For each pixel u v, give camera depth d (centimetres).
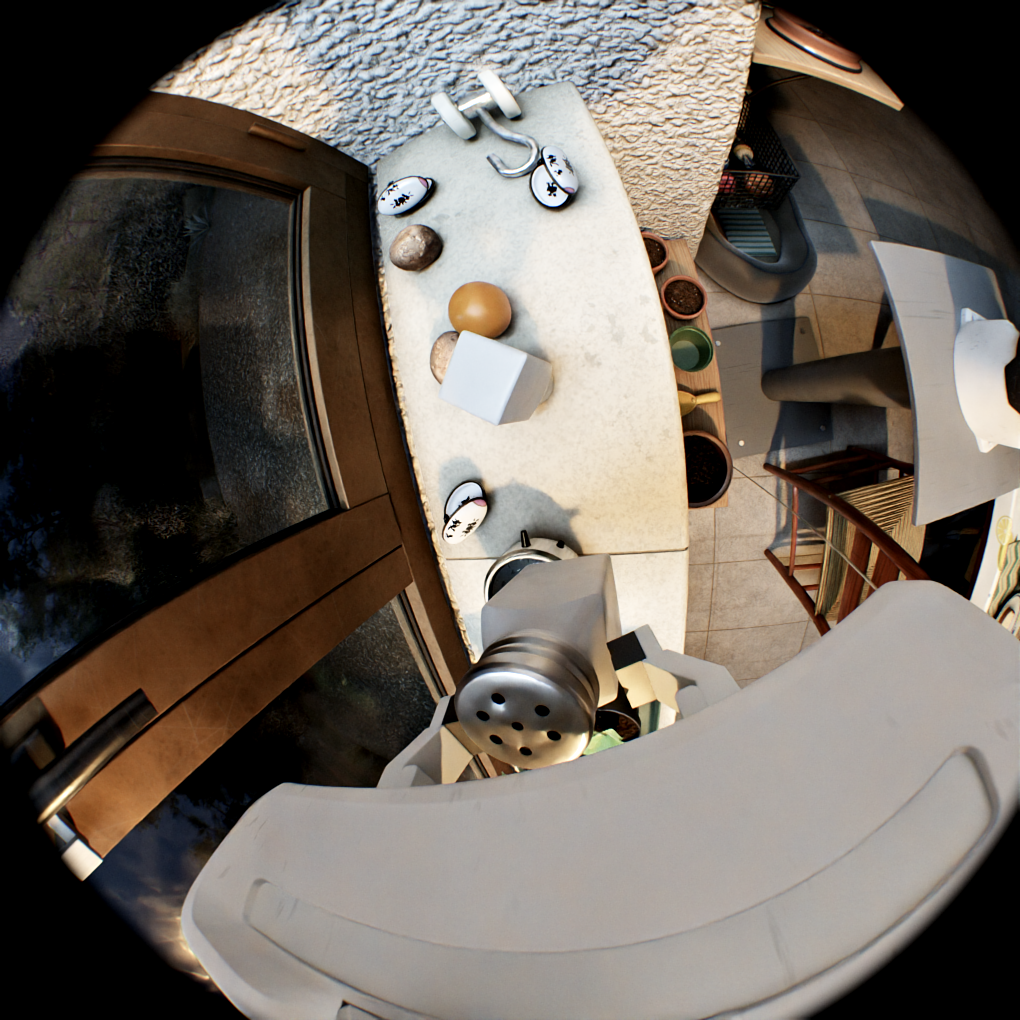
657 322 20.8
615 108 15.7
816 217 50.7
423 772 7.3
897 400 26.5
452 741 8.9
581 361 23.9
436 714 9.6
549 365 20.4
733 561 110.5
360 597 25.3
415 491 36.1
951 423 13.8
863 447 76.6
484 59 8.2
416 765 7.7
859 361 33.6
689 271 50.5
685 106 13.0
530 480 28.8
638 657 8.2
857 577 42.5
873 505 49.6
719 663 125.9
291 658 18.1
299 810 5.3
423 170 20.1
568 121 14.6
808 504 92.6
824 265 58.9
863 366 32.5
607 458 25.9
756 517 102.1
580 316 22.6
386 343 30.9
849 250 50.3
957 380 11.3
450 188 20.6
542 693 7.2
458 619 40.6
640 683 8.2
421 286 25.4
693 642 127.0
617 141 22.2
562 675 7.4
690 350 56.9
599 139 15.0
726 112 11.7
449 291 24.9
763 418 89.4
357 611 24.8
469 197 20.6
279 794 5.9
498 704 7.7
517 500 29.8
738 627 117.6
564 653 8.5
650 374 22.5
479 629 37.1
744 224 61.2
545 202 18.6
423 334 27.1
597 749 26.2
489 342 16.5
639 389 23.2
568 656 8.4
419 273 25.0
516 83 12.1
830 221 48.4
